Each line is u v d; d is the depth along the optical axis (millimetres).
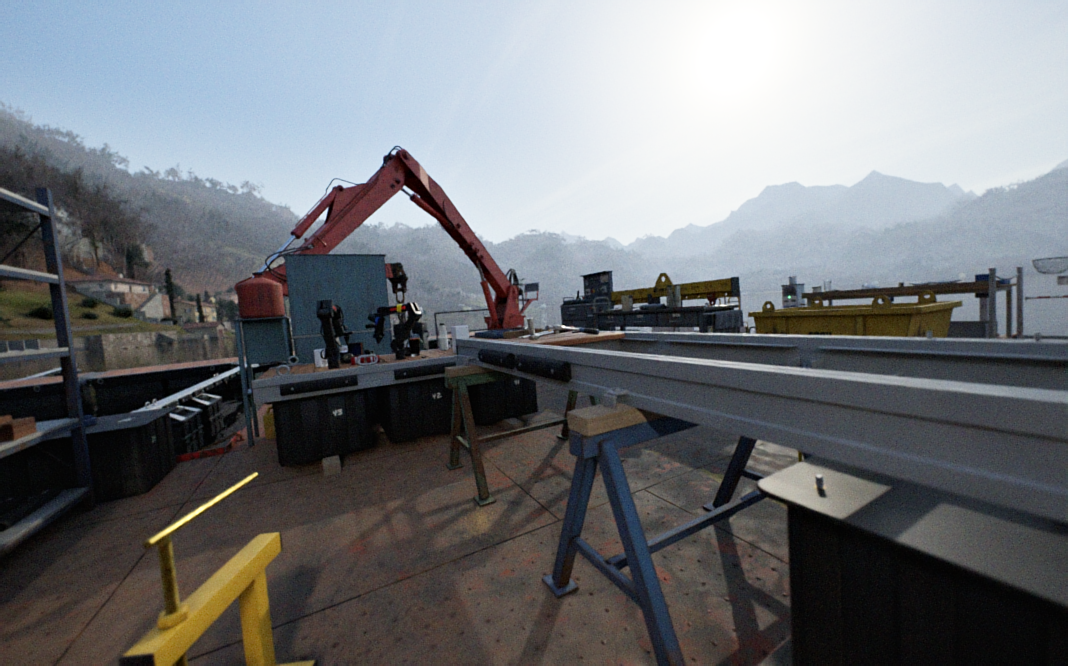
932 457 499
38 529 1663
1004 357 773
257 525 1746
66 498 1885
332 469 2263
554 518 1623
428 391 2643
